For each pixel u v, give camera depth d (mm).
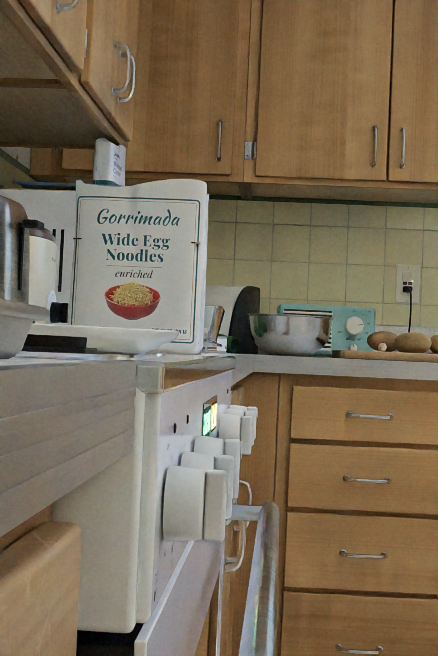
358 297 3147
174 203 1275
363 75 2823
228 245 3174
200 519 531
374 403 2520
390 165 2812
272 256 3165
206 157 2842
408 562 2504
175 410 581
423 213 3142
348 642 2508
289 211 3166
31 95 1994
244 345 2860
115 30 2146
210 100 2846
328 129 2824
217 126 2842
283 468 2548
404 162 2810
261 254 3167
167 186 1277
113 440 428
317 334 2608
